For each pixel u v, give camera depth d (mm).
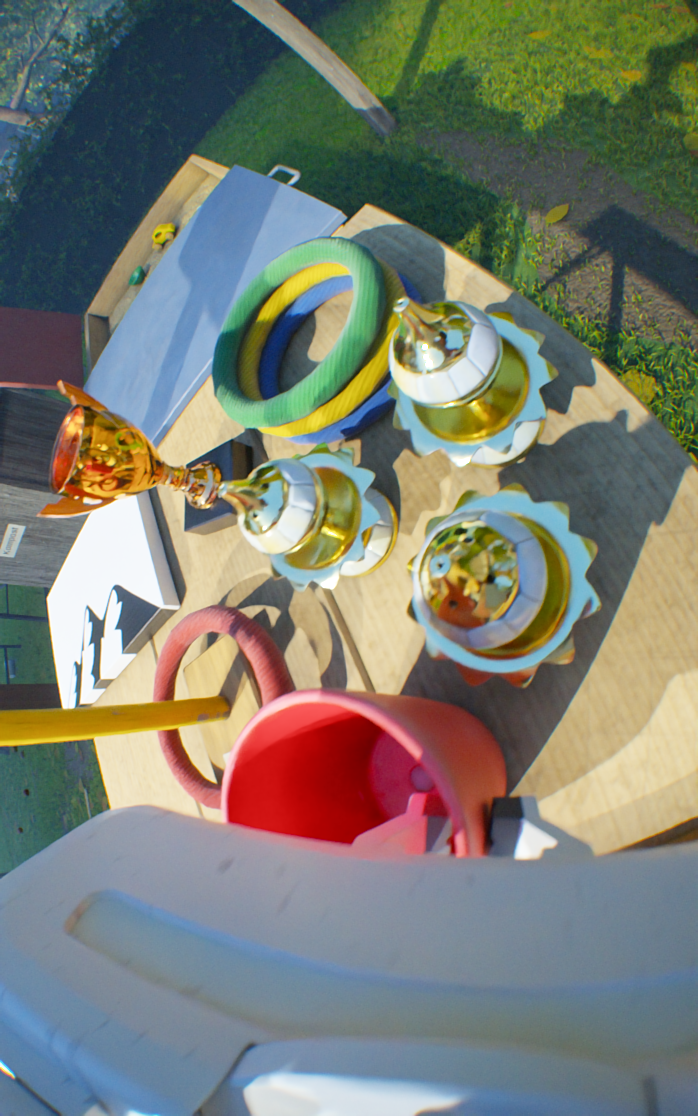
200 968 53
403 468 224
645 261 567
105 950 55
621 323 641
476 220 884
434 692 200
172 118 2227
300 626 268
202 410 374
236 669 274
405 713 122
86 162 2256
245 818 164
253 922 62
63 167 2278
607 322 665
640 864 53
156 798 374
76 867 77
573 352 156
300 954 54
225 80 1998
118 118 2078
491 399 155
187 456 382
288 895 70
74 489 232
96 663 443
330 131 1333
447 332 123
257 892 71
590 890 52
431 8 834
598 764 139
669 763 116
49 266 3108
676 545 125
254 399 269
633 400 137
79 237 2976
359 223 256
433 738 114
